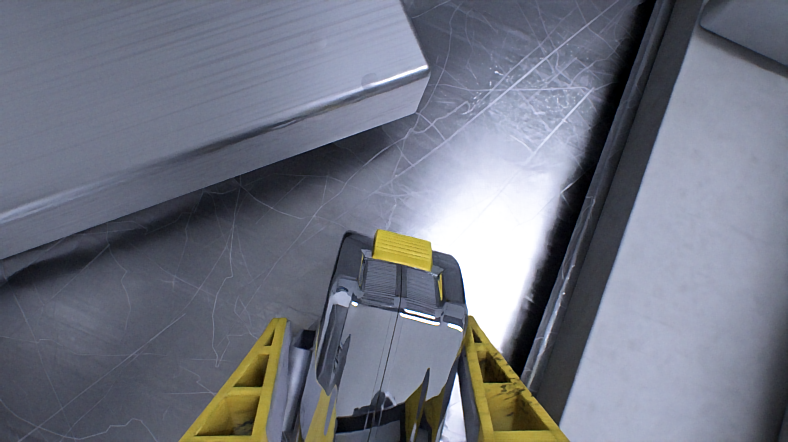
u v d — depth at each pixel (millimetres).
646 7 278
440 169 253
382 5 187
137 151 171
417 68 184
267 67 179
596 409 192
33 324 226
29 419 220
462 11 267
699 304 202
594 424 191
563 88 266
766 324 203
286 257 240
